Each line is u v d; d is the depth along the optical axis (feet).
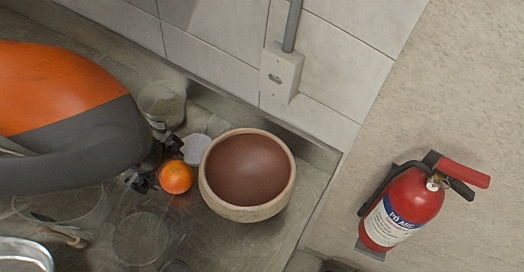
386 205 2.244
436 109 1.955
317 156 2.498
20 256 1.279
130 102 1.034
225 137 1.864
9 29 1.725
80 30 1.789
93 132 0.860
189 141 2.108
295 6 1.443
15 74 0.738
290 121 2.318
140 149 1.101
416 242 3.627
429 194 2.105
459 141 2.141
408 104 1.971
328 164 2.556
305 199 2.442
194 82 2.059
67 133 0.815
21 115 0.755
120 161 0.994
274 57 1.657
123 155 0.994
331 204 3.341
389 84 1.872
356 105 2.040
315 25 1.597
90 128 0.856
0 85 0.727
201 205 1.981
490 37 1.487
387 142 2.315
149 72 2.050
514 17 1.373
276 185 2.224
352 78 1.860
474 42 1.530
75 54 0.849
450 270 4.117
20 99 0.746
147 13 1.649
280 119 2.324
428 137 2.177
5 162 0.715
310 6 1.504
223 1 1.532
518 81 1.656
